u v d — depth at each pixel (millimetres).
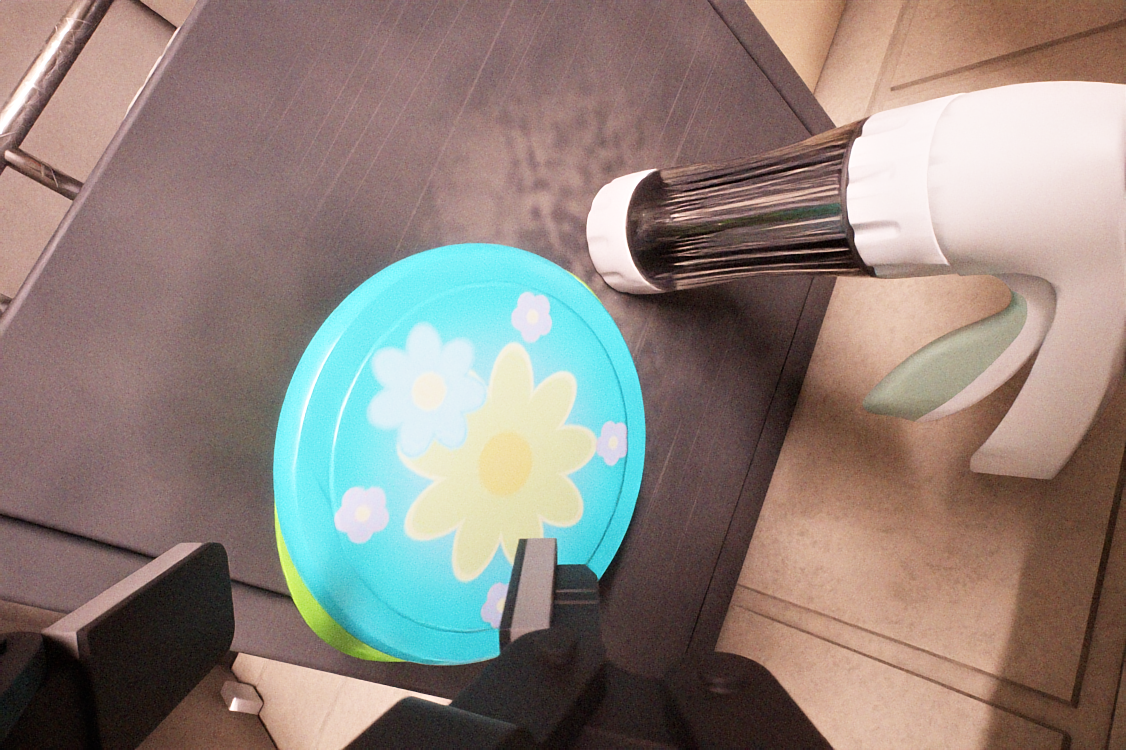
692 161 386
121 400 228
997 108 202
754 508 441
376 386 199
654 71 364
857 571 391
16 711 79
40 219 866
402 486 206
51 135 867
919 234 219
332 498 194
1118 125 183
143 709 104
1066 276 205
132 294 228
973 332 239
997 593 337
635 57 355
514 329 227
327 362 190
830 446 437
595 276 348
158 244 231
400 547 207
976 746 317
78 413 221
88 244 220
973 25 502
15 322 210
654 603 390
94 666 94
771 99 425
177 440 239
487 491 225
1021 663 318
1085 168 186
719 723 67
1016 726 309
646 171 330
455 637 221
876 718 351
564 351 240
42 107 299
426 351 208
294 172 257
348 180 269
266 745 750
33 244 863
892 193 220
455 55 294
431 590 214
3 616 869
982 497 360
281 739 764
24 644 88
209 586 123
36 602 218
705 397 405
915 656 354
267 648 262
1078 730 297
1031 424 231
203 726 732
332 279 268
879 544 388
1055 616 317
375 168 276
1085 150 186
